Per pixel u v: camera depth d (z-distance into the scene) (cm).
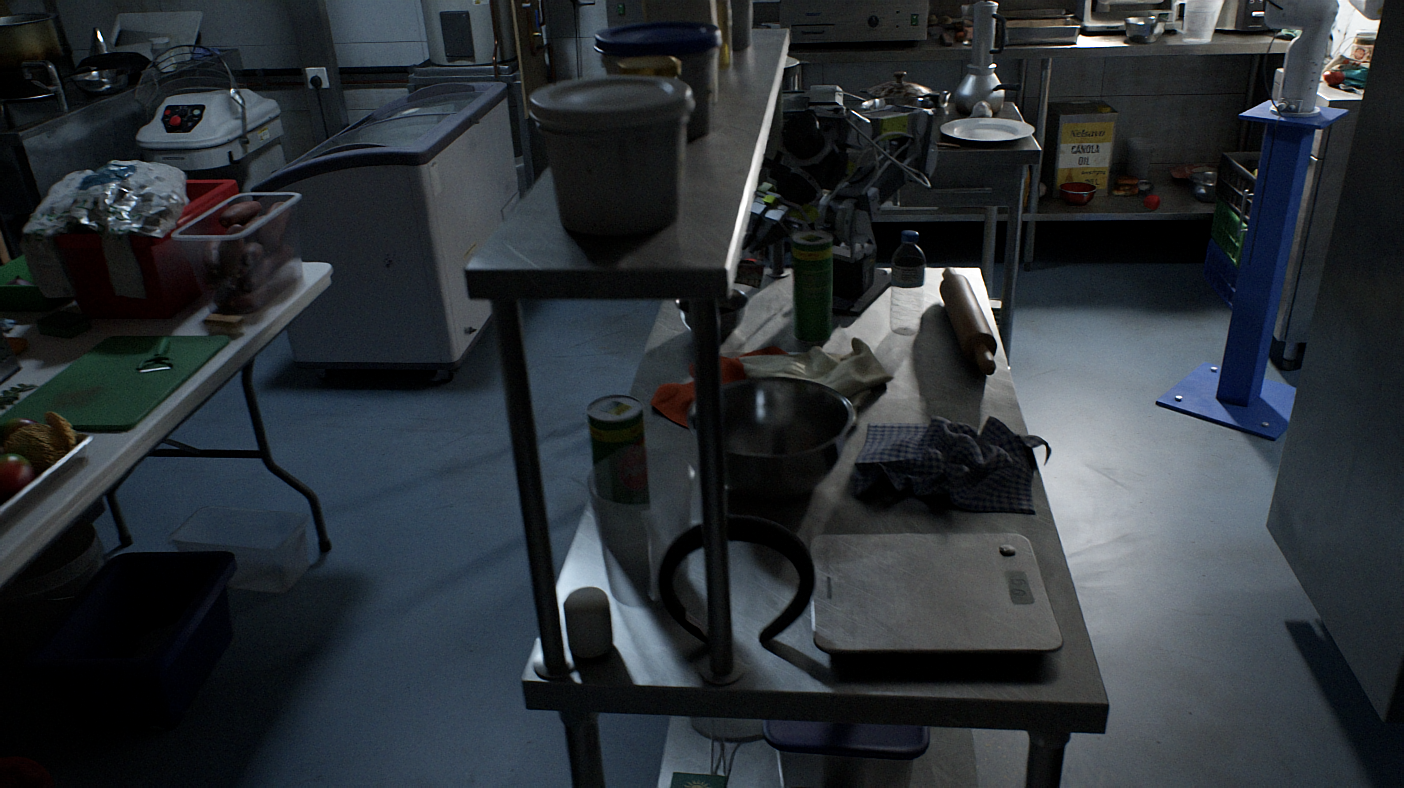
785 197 186.3
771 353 183.1
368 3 491.3
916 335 188.6
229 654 259.7
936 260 468.9
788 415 155.1
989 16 312.0
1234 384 342.6
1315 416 239.6
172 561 257.6
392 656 256.7
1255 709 230.6
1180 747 222.2
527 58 460.6
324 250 358.5
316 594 279.0
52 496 184.0
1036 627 116.5
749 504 144.1
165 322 249.4
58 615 254.1
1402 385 202.9
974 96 318.9
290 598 278.0
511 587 278.3
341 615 271.0
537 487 106.9
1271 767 216.7
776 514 141.8
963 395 168.5
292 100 515.4
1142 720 229.2
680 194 103.5
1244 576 270.1
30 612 250.8
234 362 234.3
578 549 136.7
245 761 229.2
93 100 417.8
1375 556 212.4
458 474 328.4
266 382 389.7
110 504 295.4
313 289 268.1
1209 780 214.4
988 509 140.5
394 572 286.0
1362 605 217.4
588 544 137.5
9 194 389.8
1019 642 114.6
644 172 98.2
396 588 279.9
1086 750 222.5
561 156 98.5
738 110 143.0
